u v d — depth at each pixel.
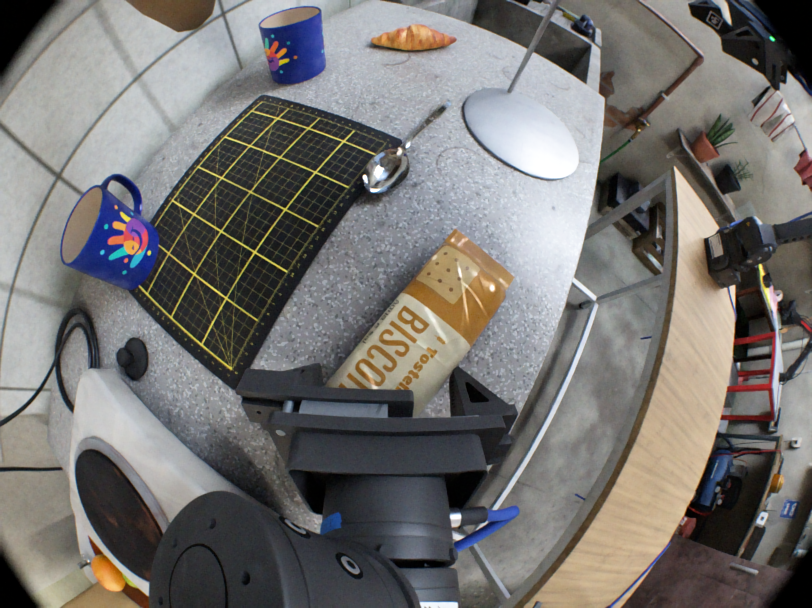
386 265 0.253
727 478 0.831
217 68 0.245
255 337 0.228
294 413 0.115
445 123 0.290
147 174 0.243
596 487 0.303
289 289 0.237
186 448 0.186
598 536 0.259
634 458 0.283
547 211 0.283
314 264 0.246
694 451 0.297
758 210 0.576
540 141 0.295
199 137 0.258
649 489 0.277
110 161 0.182
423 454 0.107
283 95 0.279
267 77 0.284
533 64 0.349
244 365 0.222
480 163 0.284
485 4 0.549
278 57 0.233
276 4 0.221
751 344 1.202
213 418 0.213
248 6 0.188
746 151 0.438
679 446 0.295
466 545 0.121
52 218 0.126
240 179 0.250
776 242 0.173
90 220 0.155
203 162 0.250
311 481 0.132
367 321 0.243
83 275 0.210
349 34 0.317
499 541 1.020
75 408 0.136
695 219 0.391
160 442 0.164
